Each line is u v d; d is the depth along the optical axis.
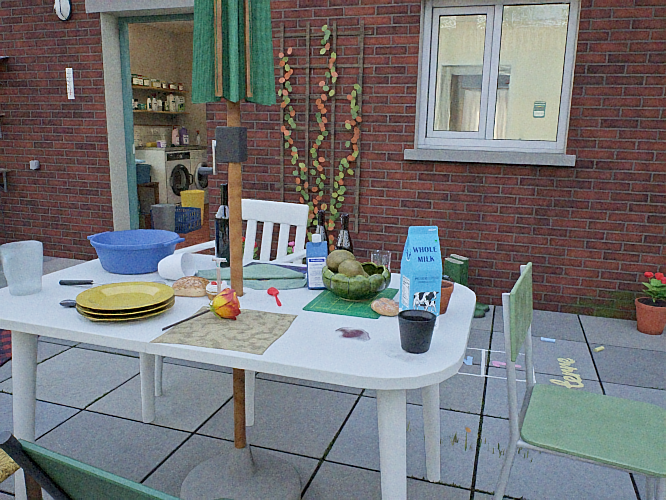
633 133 3.480
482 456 2.124
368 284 1.580
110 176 4.750
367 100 3.948
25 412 1.639
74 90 4.682
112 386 2.628
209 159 4.426
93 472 0.721
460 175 3.859
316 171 4.173
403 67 3.826
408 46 3.787
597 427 1.470
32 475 0.803
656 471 1.280
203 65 1.491
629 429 1.461
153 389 2.289
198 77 1.490
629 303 3.693
